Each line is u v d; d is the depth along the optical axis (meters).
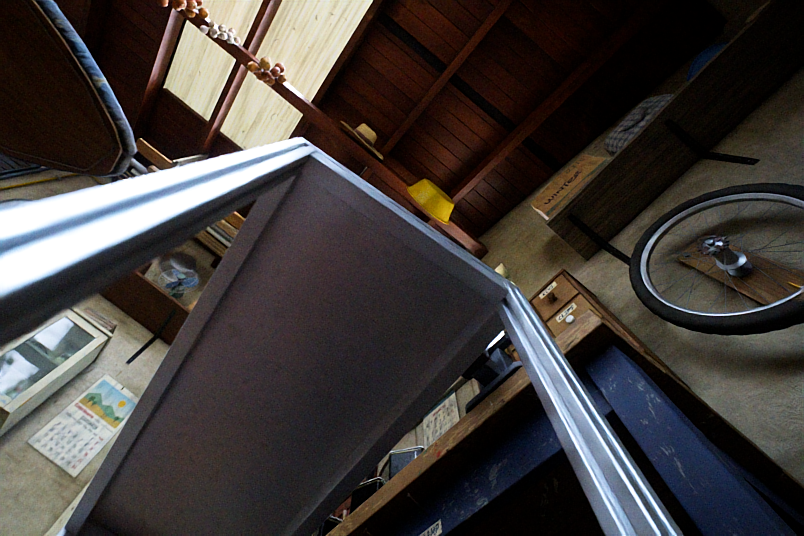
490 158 2.201
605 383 0.517
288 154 0.446
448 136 2.309
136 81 2.773
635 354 0.557
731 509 0.336
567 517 0.649
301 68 2.458
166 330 2.338
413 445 1.641
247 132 2.787
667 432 0.417
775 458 0.695
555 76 2.009
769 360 0.797
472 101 2.182
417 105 2.153
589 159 1.560
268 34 2.405
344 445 0.697
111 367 2.036
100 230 0.165
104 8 2.550
